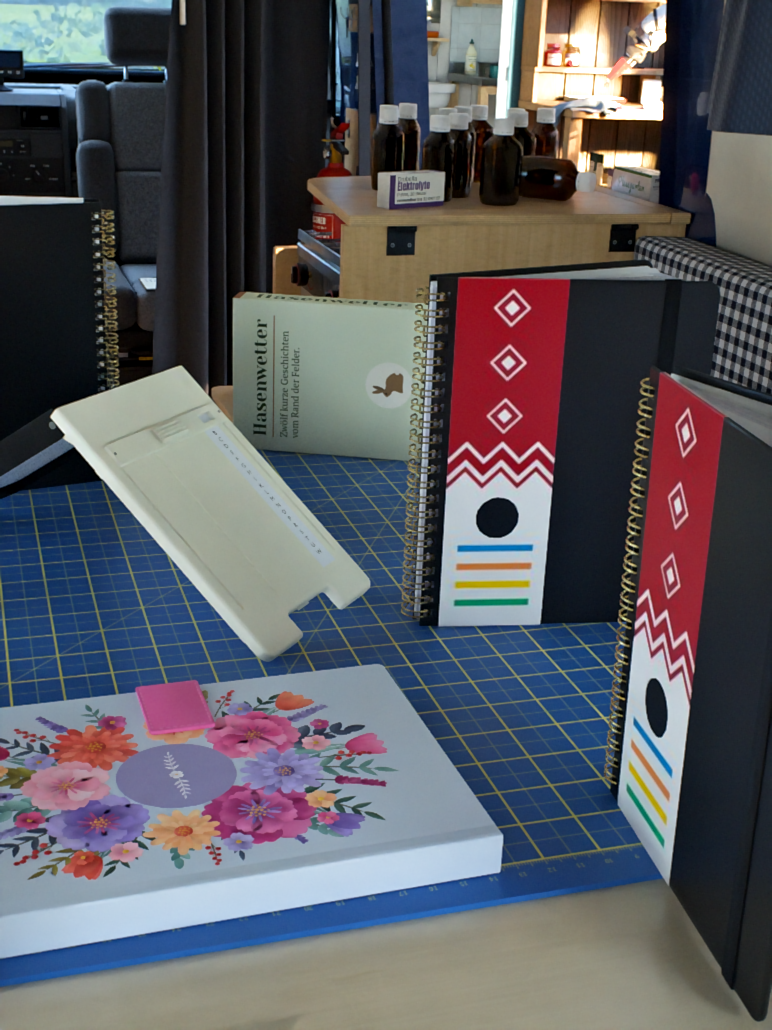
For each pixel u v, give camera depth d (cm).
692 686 50.3
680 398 50.0
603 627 76.0
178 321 361.2
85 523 88.1
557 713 66.5
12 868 50.1
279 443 103.4
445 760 58.4
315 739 59.6
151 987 47.4
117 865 50.5
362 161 329.4
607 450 72.6
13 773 56.2
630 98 630.7
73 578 79.7
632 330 70.3
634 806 56.9
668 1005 47.5
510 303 69.0
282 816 53.9
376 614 76.6
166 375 79.4
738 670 46.3
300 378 101.4
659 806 54.1
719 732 48.1
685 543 50.2
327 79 348.4
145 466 73.1
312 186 205.5
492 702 67.3
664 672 52.9
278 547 75.8
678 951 50.2
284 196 358.6
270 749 58.7
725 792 47.9
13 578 79.4
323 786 56.1
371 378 100.6
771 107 149.0
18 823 52.7
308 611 76.6
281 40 344.1
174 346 363.8
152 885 49.4
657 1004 47.5
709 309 70.5
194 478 75.0
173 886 49.4
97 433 72.3
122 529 87.4
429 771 57.5
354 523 89.9
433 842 52.6
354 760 58.1
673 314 70.2
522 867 54.4
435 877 52.9
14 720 60.3
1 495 89.4
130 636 72.8
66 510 90.2
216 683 64.2
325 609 76.9
